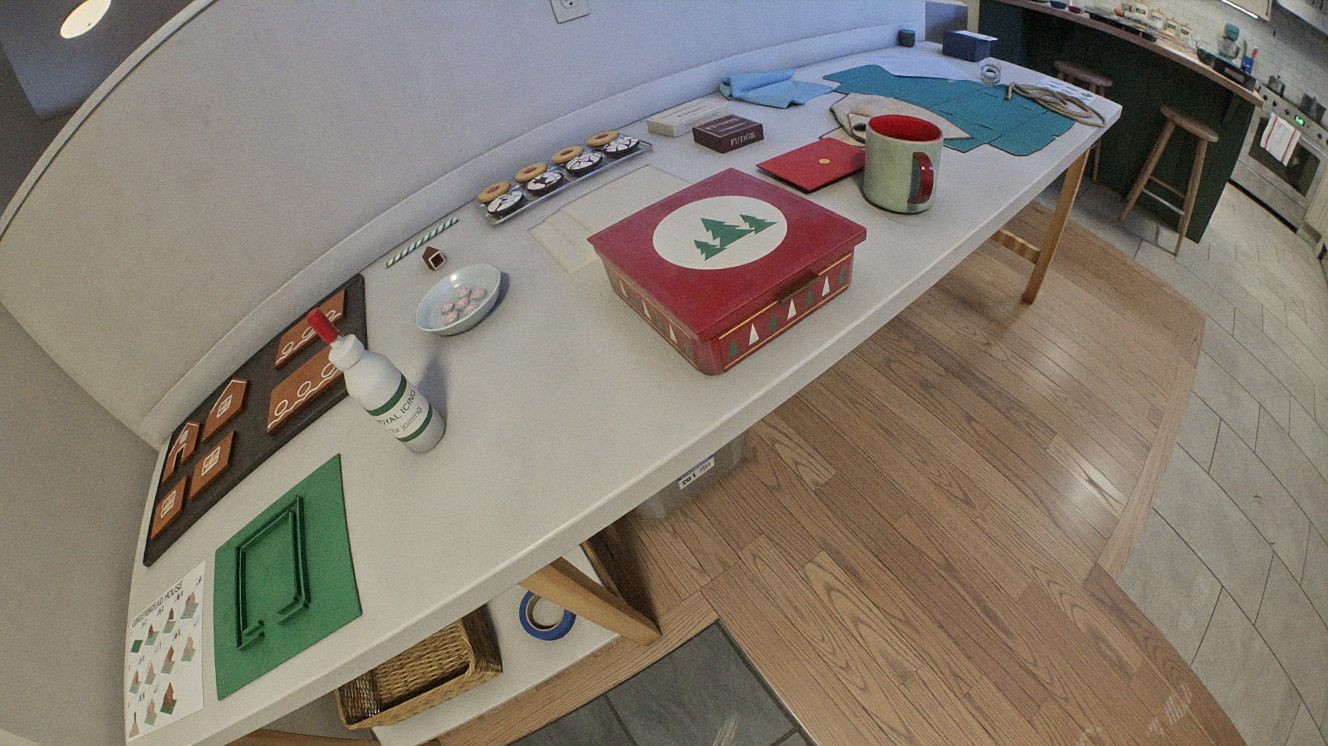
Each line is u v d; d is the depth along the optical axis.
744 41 0.828
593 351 0.420
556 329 0.453
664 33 0.740
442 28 0.545
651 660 0.893
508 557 0.309
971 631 0.742
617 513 0.342
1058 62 1.238
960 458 0.992
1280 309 0.743
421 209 0.709
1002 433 0.993
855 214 0.468
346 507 0.373
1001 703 0.623
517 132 0.739
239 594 0.326
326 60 0.474
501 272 0.554
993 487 0.918
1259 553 0.447
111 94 0.258
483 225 0.666
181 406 0.596
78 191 0.291
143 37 1.223
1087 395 0.963
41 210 0.244
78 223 0.316
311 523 0.365
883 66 0.836
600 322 0.444
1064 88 0.684
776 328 0.365
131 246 0.414
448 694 0.667
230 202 0.508
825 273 0.356
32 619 0.168
